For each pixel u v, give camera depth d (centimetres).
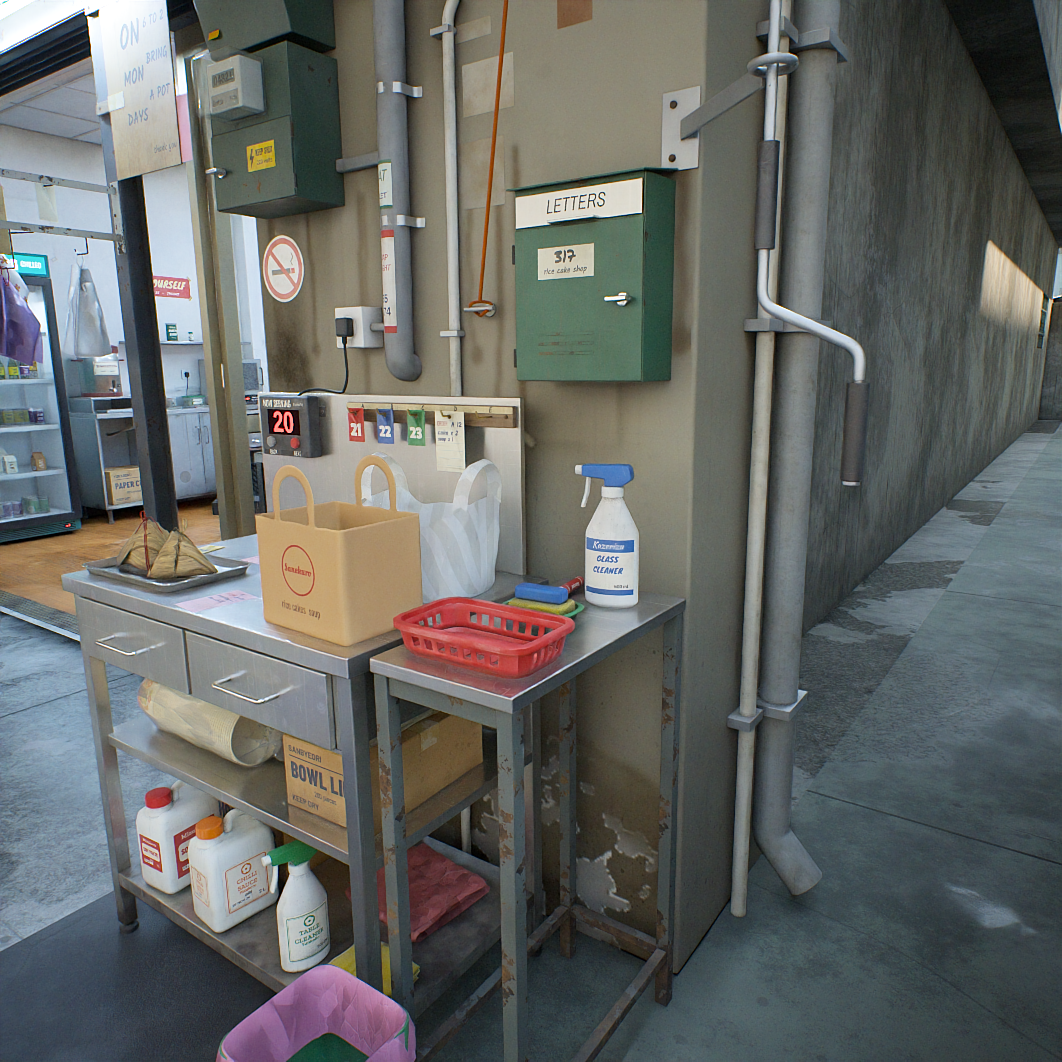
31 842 205.9
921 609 387.7
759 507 156.6
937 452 596.3
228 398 307.4
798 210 151.6
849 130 325.7
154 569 149.0
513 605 126.1
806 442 160.2
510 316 154.0
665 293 132.0
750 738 166.7
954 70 489.8
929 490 585.6
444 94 151.0
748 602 161.1
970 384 702.4
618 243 126.5
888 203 391.8
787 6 138.5
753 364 155.9
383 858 123.1
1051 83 585.1
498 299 154.9
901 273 432.1
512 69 144.3
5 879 191.1
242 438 312.7
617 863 162.4
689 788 152.9
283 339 193.3
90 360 610.6
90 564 159.0
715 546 150.2
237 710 129.3
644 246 124.6
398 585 121.6
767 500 171.9
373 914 122.4
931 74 438.6
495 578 150.5
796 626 168.4
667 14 126.6
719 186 134.0
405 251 161.2
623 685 153.9
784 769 174.7
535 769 156.1
